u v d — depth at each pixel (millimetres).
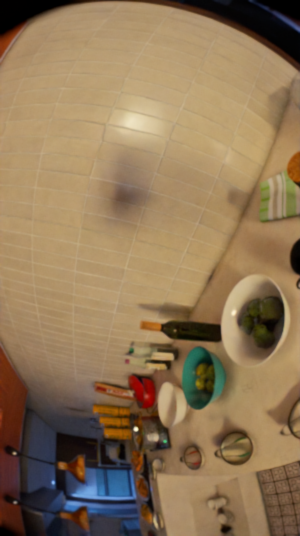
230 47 235
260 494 606
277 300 406
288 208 438
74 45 182
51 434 2965
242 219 685
